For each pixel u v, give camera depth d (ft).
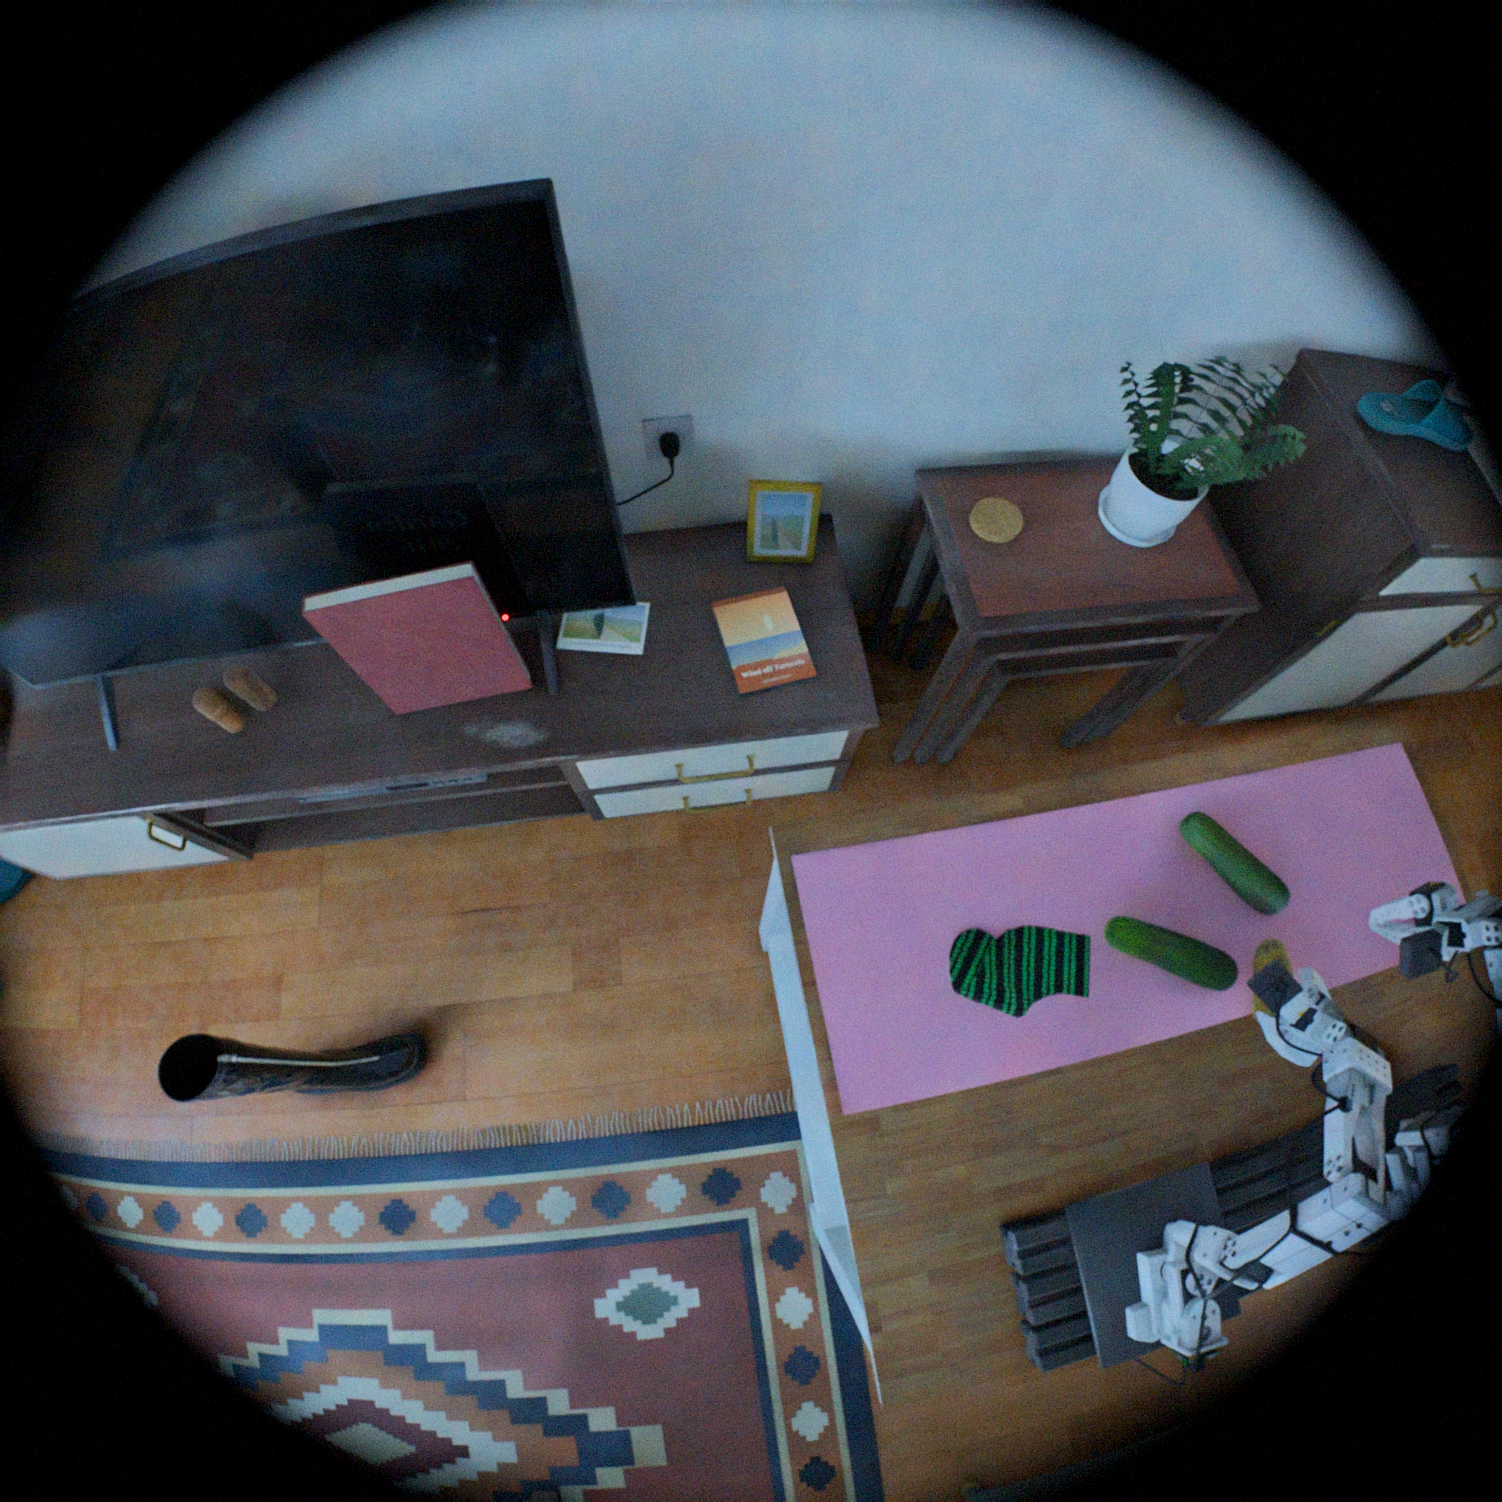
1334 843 2.665
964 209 2.843
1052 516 3.999
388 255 1.934
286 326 2.069
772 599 4.005
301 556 3.057
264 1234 4.068
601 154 2.480
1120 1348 1.873
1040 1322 1.933
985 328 3.437
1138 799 2.738
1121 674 5.775
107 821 3.712
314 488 2.715
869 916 2.553
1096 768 5.437
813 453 4.118
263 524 2.837
